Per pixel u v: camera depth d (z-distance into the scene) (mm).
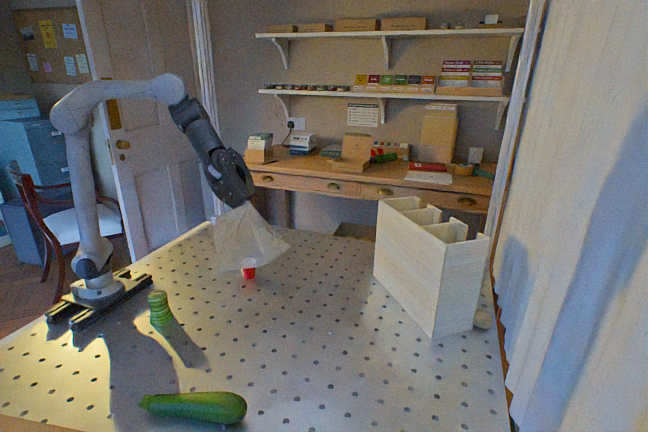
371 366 779
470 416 669
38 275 2648
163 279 1091
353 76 2385
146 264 1174
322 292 1037
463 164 1948
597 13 570
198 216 2907
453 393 716
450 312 848
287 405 686
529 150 879
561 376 493
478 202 1810
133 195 2276
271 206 2966
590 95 515
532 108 914
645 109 367
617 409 348
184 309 956
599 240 429
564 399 482
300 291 1041
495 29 1834
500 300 978
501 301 974
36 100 3420
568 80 657
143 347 824
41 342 835
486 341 862
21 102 3024
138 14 2131
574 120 587
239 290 1042
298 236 1386
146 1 2156
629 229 373
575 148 543
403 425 650
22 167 2982
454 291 826
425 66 2223
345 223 2617
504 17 2006
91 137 3355
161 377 745
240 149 2870
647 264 323
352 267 1172
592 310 433
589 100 516
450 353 818
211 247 1291
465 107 2231
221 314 939
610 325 383
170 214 2615
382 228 1036
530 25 935
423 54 2203
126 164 2195
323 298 1010
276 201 2933
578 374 445
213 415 625
